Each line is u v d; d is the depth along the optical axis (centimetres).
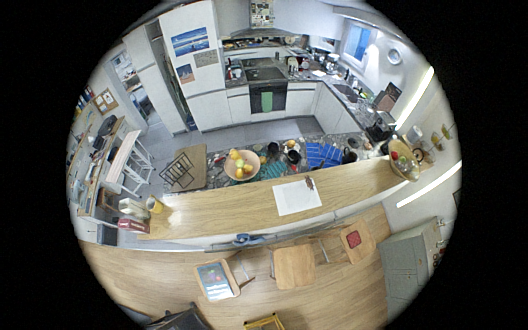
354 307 115.1
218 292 79.8
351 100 201.5
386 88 131.5
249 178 106.0
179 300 124.7
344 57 187.0
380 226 170.7
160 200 76.8
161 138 260.9
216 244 156.1
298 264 92.9
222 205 76.3
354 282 135.4
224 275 86.9
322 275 146.5
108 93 146.5
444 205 72.0
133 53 98.4
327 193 78.8
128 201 59.0
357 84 187.5
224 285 82.9
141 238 64.0
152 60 122.6
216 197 78.5
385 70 120.7
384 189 78.3
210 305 126.6
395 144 85.6
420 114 80.7
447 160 67.6
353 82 194.9
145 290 122.1
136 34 77.6
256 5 104.1
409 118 96.8
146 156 239.5
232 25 141.6
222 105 213.1
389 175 83.3
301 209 74.8
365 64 150.2
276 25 151.2
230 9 116.4
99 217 155.8
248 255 163.4
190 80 160.4
